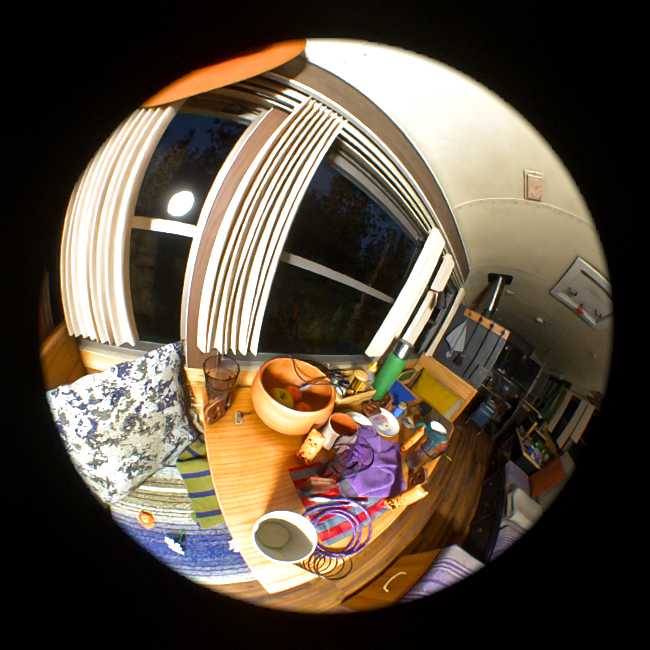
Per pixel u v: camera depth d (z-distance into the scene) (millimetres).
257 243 278
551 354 1029
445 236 590
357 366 723
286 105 124
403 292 585
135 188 83
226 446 256
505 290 1077
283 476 248
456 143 210
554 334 746
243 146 170
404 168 322
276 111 140
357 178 344
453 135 184
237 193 198
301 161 204
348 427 395
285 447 320
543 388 1199
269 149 173
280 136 168
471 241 711
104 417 75
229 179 200
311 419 306
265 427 350
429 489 772
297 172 227
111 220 74
